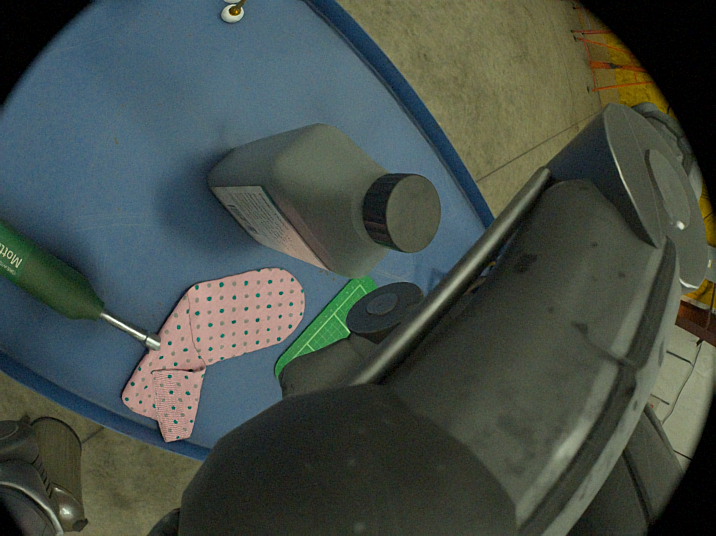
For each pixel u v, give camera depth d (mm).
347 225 187
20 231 216
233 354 386
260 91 312
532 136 2130
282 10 284
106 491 1138
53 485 671
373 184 172
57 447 835
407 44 1330
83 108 217
